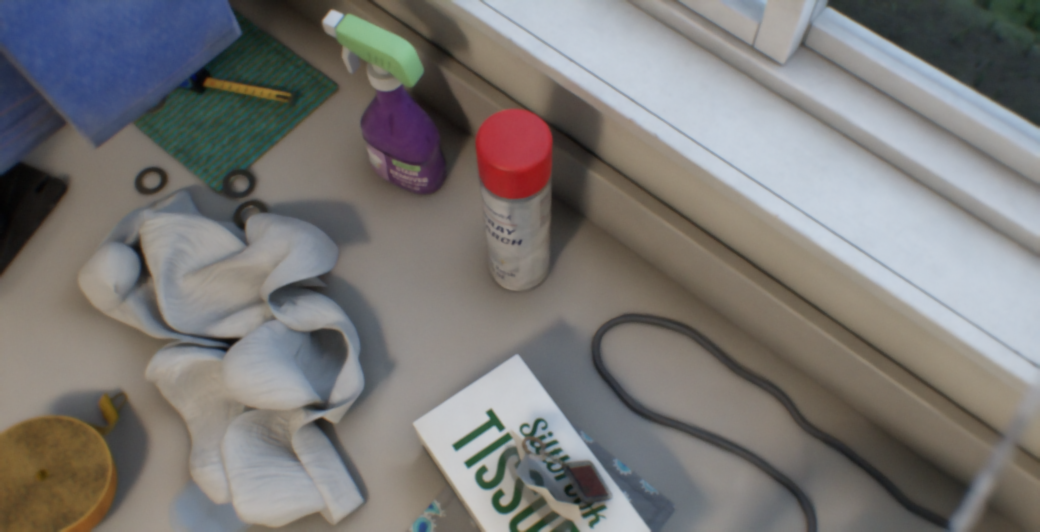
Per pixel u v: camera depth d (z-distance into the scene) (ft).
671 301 3.324
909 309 2.523
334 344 3.269
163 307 3.214
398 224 3.478
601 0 2.968
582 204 3.404
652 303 3.322
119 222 3.327
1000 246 2.575
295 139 3.646
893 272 2.558
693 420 3.140
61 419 3.022
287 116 3.677
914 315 2.528
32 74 2.420
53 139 3.670
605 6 2.958
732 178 2.684
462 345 3.271
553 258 3.405
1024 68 7.192
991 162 2.609
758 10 2.719
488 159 2.652
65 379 3.250
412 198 3.523
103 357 3.281
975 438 2.765
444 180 3.533
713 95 2.806
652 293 3.338
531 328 3.292
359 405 3.187
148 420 3.181
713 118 2.772
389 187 3.546
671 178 2.988
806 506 2.991
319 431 3.092
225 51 3.818
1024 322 2.480
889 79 2.653
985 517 2.986
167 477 3.097
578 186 3.319
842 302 2.840
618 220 3.301
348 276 3.392
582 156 3.202
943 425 2.826
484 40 3.157
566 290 3.350
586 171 3.194
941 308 2.502
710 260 3.060
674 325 3.261
